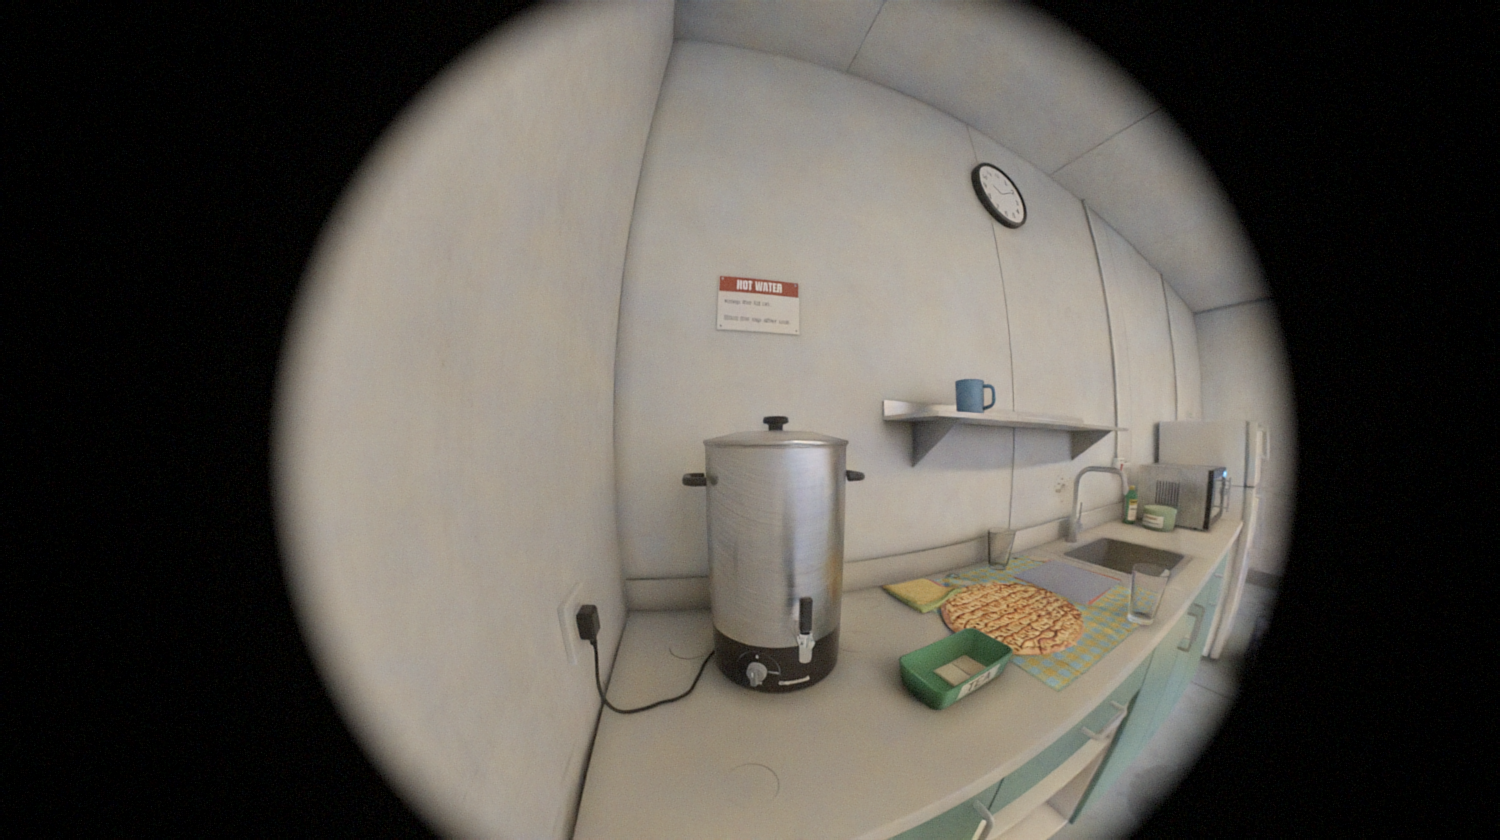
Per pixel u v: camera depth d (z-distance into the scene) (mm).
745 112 731
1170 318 1599
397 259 101
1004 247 1008
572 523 424
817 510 463
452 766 108
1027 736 307
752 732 380
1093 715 385
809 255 804
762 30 650
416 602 122
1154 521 1019
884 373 873
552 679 281
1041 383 1068
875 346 863
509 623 224
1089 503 1214
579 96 249
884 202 861
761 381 787
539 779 193
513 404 261
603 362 596
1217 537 787
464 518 182
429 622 129
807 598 412
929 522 935
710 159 718
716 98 704
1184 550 758
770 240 775
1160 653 498
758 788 286
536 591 288
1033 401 1055
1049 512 1112
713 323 750
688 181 708
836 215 820
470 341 184
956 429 948
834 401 837
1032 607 625
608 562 609
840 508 502
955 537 967
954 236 936
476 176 144
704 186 721
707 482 509
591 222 413
